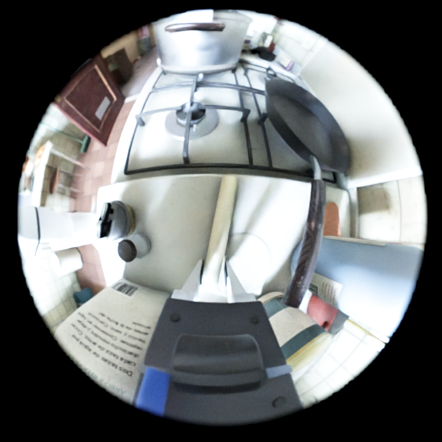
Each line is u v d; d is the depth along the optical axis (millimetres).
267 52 173
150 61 872
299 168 220
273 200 171
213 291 158
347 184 203
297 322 90
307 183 183
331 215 181
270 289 170
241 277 163
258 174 205
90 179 848
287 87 157
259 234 167
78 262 727
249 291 165
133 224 135
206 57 106
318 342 52
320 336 58
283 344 73
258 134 208
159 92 177
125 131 168
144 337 58
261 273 168
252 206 166
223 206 139
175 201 152
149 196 147
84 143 709
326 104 175
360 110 81
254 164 205
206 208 158
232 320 57
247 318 58
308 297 184
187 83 173
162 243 149
